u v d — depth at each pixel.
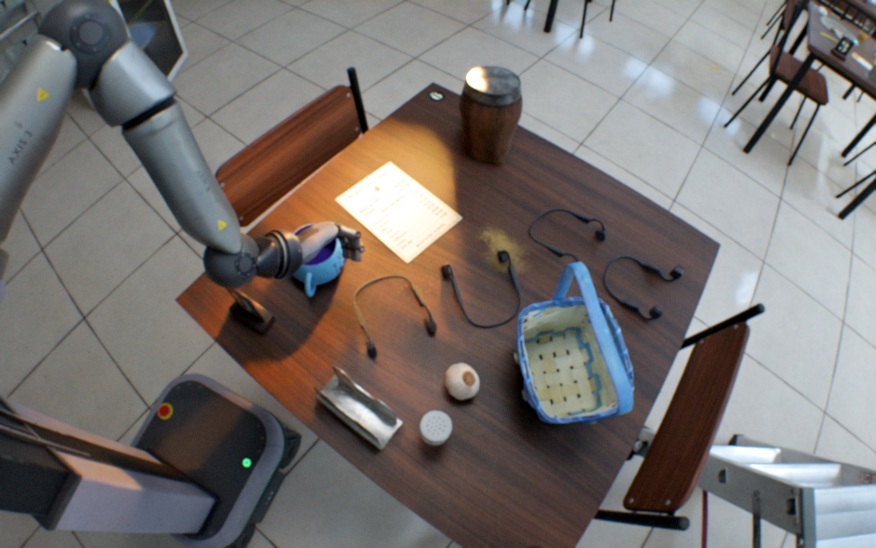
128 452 0.899
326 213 0.882
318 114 0.974
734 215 1.942
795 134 2.353
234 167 0.863
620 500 1.297
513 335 0.771
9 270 1.576
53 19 0.280
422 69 2.333
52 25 0.281
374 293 0.798
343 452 0.656
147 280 1.604
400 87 2.242
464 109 0.882
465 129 0.930
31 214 1.737
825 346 1.603
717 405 0.655
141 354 1.451
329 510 1.249
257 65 2.318
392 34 2.511
